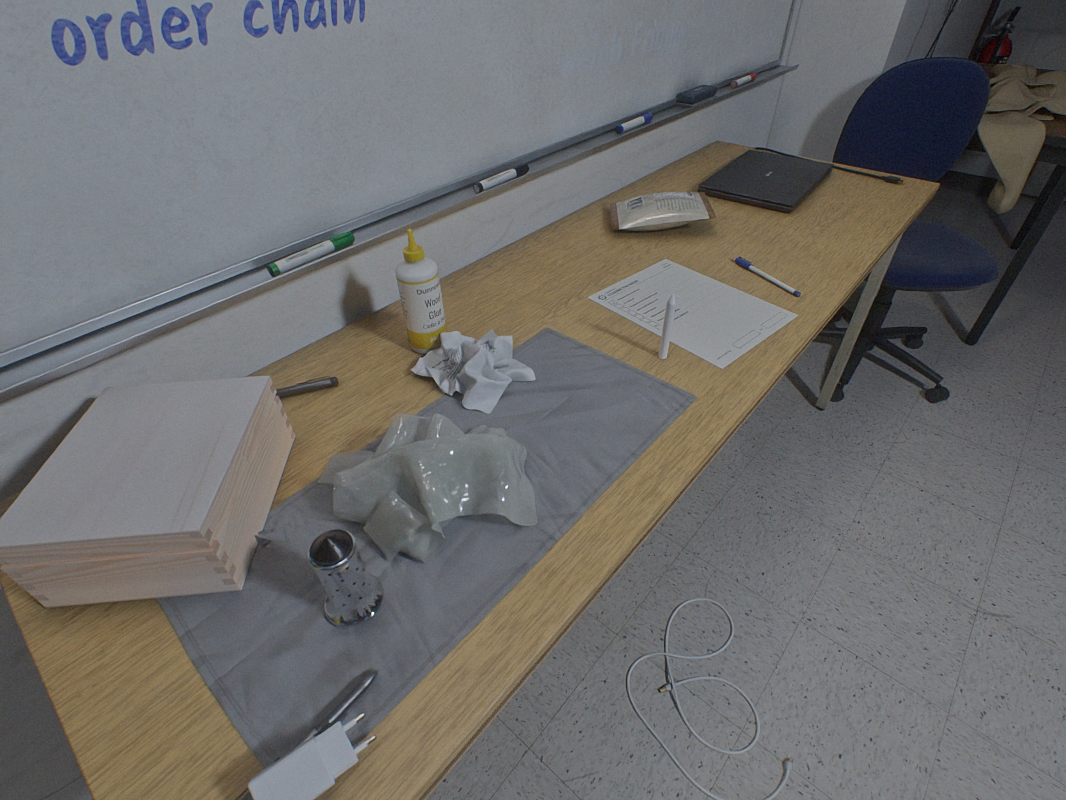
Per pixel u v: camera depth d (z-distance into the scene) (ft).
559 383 2.578
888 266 5.246
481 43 2.919
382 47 2.524
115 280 2.116
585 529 1.954
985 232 9.252
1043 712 3.660
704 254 3.556
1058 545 4.630
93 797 1.372
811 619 4.188
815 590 4.369
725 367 2.648
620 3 3.597
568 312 3.055
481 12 2.840
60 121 1.809
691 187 4.463
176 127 2.058
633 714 3.710
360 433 2.353
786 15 5.484
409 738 1.459
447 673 1.585
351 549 1.561
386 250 3.073
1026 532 4.735
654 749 3.549
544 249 3.659
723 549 4.674
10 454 2.132
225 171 2.247
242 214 2.368
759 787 3.380
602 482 2.114
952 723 3.624
